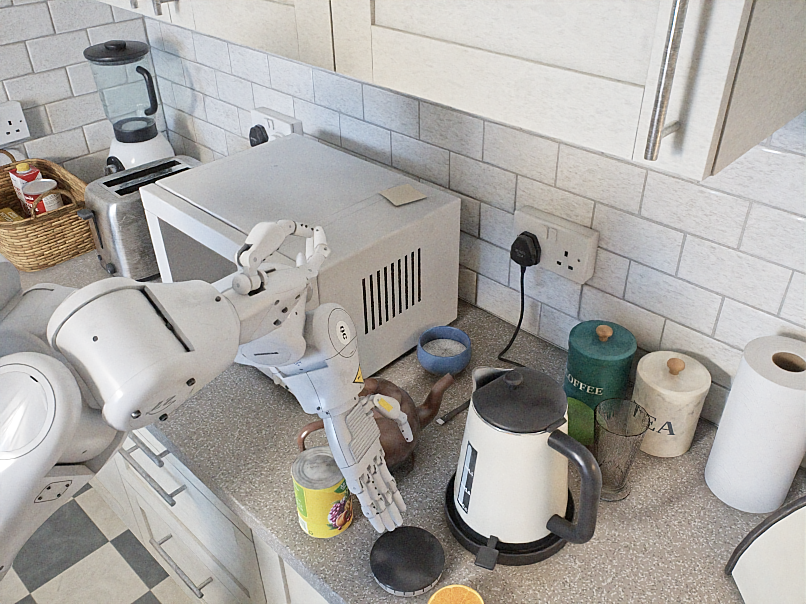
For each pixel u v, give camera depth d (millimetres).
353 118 1446
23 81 1706
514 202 1240
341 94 1438
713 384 1111
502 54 734
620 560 938
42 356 495
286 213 1182
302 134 1582
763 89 659
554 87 704
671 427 1049
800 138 872
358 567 934
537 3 686
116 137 1771
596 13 649
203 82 1789
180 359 509
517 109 746
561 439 839
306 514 951
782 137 886
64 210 1523
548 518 917
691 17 585
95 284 514
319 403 835
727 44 574
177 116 1960
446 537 971
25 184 1649
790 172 897
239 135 1780
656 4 608
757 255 973
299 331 781
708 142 619
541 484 881
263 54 1566
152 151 1777
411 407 1040
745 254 986
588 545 958
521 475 868
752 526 980
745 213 961
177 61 1836
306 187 1264
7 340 814
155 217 1280
